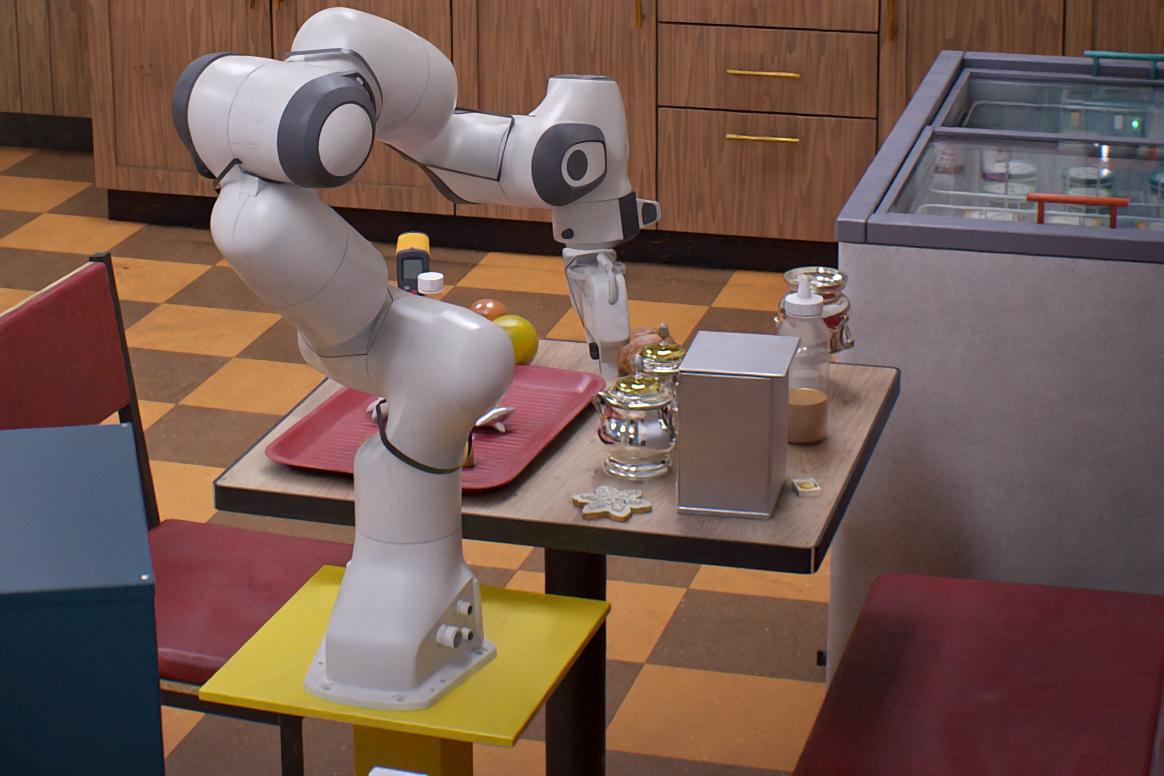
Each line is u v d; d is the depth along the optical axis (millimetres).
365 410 3204
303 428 3107
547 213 6280
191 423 5292
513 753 3883
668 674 4132
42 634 1708
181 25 6492
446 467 2652
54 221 6741
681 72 6097
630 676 4129
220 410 5364
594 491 2940
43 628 1707
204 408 5377
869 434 3086
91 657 1717
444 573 2672
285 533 4731
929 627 3220
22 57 7422
